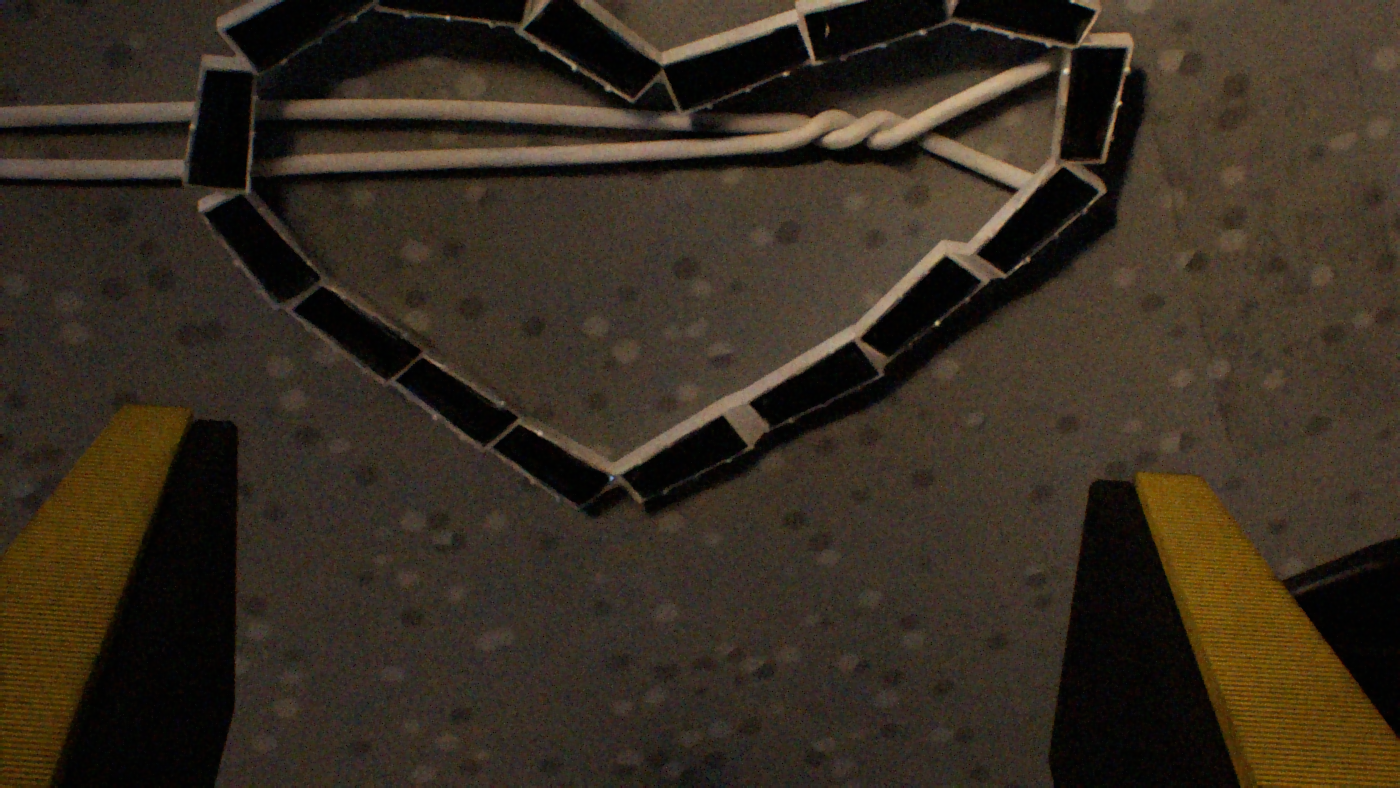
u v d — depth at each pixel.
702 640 0.201
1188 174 0.181
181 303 0.177
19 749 0.094
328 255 0.176
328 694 0.199
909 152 0.178
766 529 0.195
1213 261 0.186
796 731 0.207
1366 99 0.180
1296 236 0.186
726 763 0.208
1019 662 0.206
